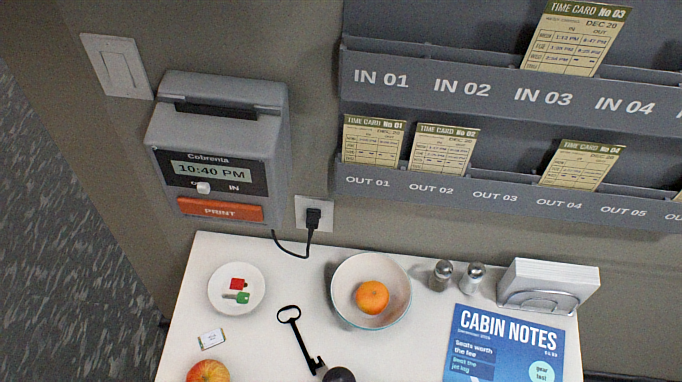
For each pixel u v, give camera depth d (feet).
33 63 2.714
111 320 6.074
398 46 2.273
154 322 6.084
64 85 2.825
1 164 7.007
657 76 2.258
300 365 3.470
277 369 3.452
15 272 6.301
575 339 3.630
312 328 3.591
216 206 2.784
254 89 2.591
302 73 2.576
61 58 2.664
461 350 3.546
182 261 4.441
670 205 2.930
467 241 3.693
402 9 2.211
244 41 2.452
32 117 7.391
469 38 2.294
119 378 5.774
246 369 3.444
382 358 3.514
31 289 6.210
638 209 2.991
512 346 3.574
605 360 5.267
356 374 3.457
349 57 2.314
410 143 2.897
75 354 5.876
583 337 4.855
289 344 3.533
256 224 2.969
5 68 7.794
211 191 2.741
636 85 2.274
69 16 2.440
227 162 2.513
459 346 3.559
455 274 3.823
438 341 3.584
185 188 2.744
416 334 3.601
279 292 3.703
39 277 6.284
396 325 3.625
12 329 5.979
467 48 2.338
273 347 3.519
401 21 2.260
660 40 2.202
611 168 2.890
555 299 3.586
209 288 3.617
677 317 4.315
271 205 2.790
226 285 3.684
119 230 4.107
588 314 4.447
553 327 3.649
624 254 3.615
